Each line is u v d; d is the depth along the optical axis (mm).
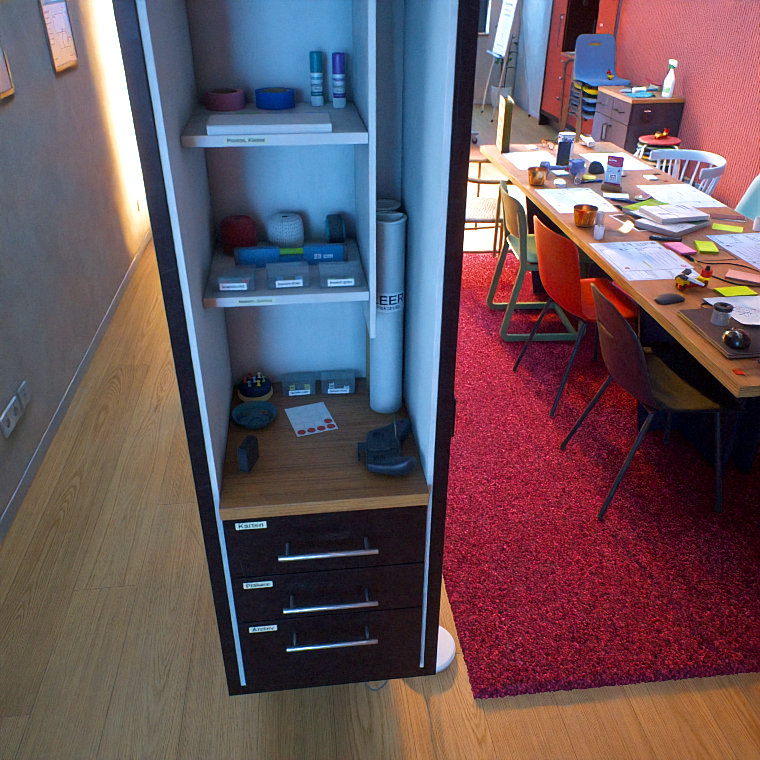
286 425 1604
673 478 2850
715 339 2258
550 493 2768
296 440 1553
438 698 2015
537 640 2169
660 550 2504
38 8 3271
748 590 2350
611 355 2501
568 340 3888
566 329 4006
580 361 3691
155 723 1950
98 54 4236
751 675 2087
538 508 2690
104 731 1931
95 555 2497
